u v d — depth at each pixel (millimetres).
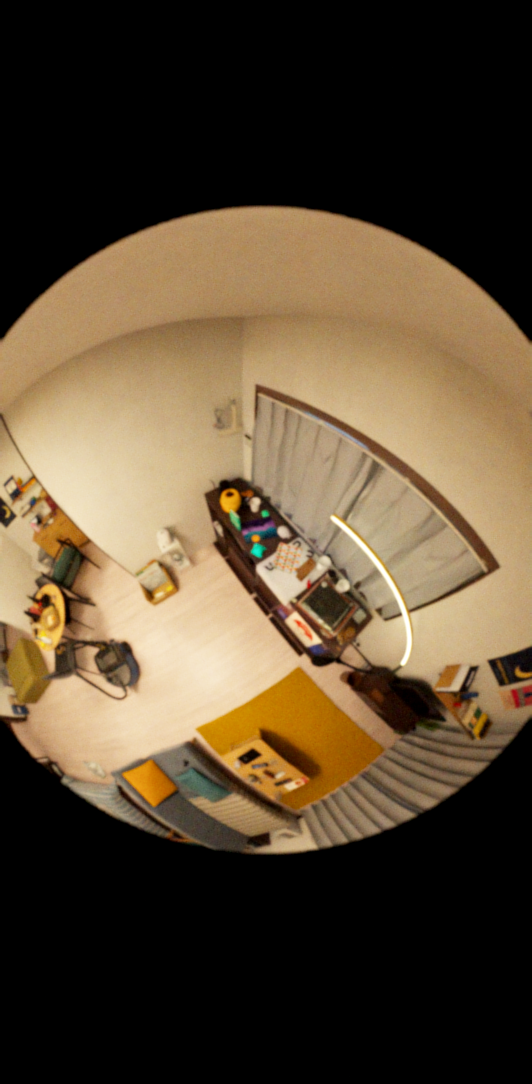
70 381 457
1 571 835
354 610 1269
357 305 229
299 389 882
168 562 2217
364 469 861
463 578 577
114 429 878
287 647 1859
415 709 920
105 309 111
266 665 1739
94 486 1018
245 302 365
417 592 898
